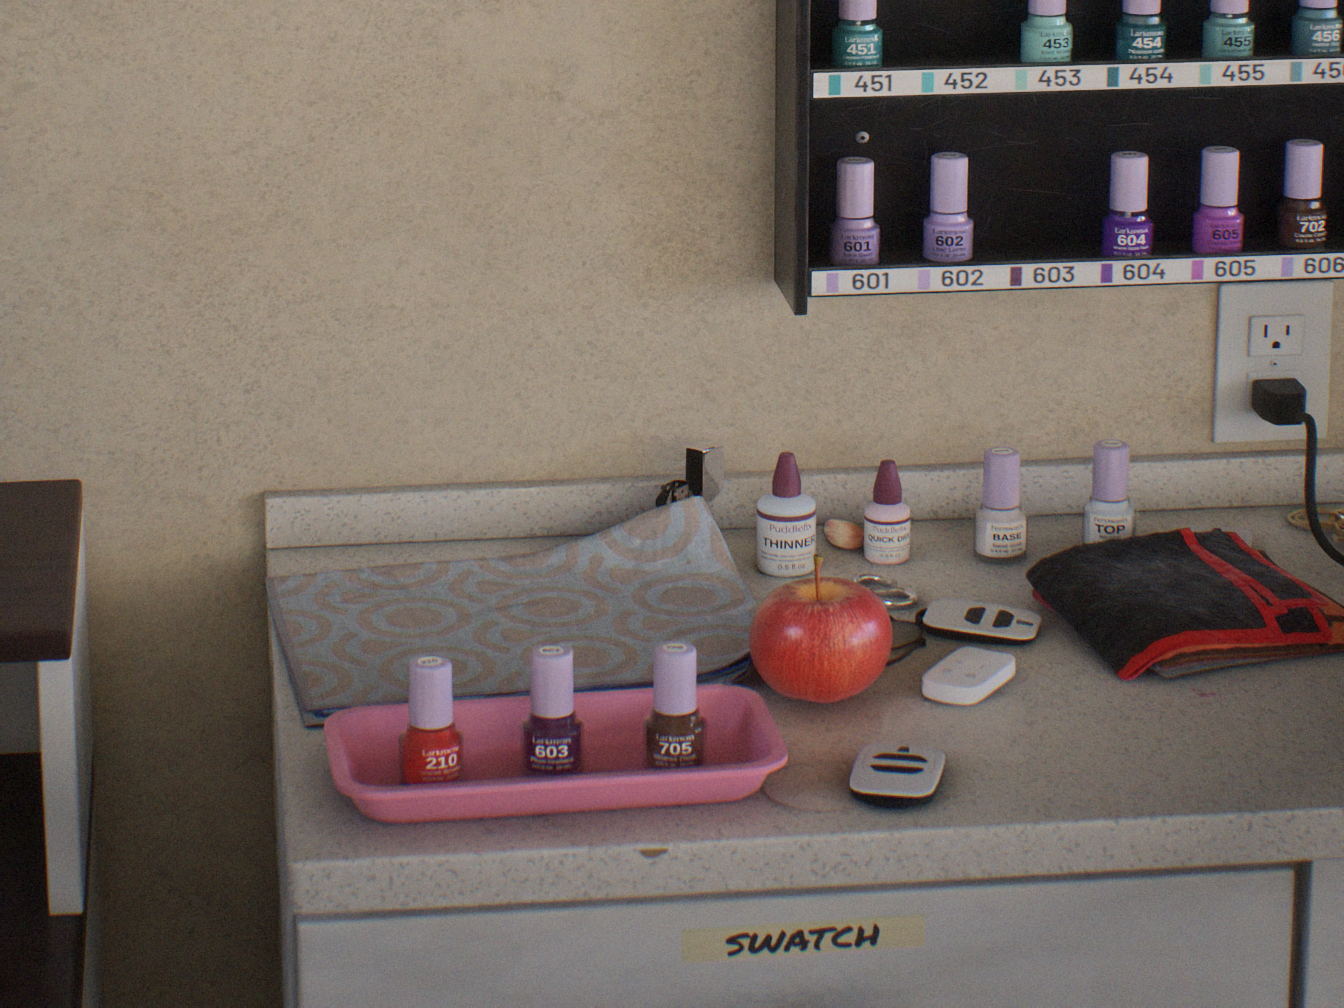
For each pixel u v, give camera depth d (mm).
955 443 2233
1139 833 1812
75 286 2142
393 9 2122
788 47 2106
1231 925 1864
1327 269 2152
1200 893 1857
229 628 2207
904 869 1802
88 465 2170
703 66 2153
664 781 1810
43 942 1956
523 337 2183
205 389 2167
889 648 1949
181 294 2151
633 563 2131
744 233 2183
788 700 1956
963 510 2228
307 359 2170
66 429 2163
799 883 1797
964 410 2228
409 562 2159
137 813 2231
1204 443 2253
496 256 2168
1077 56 2166
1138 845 1814
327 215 2149
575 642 2024
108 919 2246
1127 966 1863
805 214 2105
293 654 2010
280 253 2151
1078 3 2165
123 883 2241
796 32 2078
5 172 2119
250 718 2224
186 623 2203
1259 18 2181
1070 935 1854
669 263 2182
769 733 1851
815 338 2205
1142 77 2108
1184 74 2111
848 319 2204
